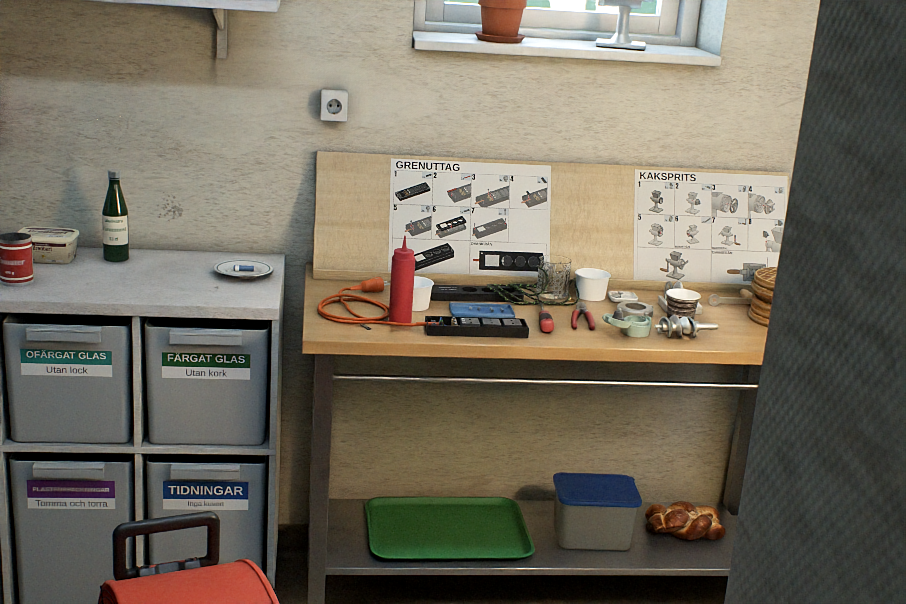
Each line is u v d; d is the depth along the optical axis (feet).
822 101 1.065
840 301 1.017
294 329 10.388
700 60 9.907
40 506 9.119
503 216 10.015
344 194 9.862
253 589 6.054
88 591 9.407
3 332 8.677
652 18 10.654
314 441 8.702
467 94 9.895
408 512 10.644
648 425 11.058
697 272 10.195
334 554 9.888
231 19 9.502
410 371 10.631
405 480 10.970
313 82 9.729
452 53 9.774
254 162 9.885
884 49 0.953
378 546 10.037
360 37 9.654
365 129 9.897
